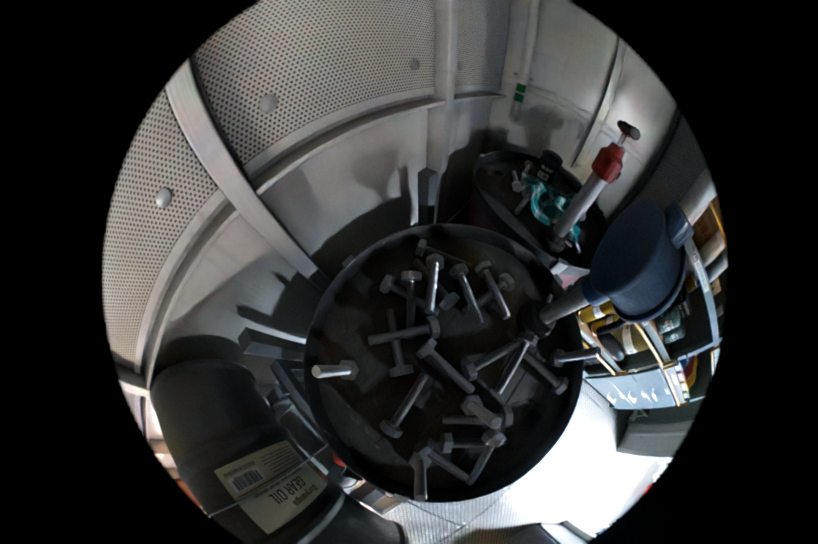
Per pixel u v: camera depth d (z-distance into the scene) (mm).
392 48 181
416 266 408
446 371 304
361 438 262
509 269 414
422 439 259
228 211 182
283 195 290
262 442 175
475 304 341
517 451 232
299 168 282
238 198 173
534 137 609
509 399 287
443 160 543
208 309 237
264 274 349
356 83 211
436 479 219
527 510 470
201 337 230
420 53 221
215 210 180
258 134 158
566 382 255
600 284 136
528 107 508
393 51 188
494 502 597
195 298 198
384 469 231
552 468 658
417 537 440
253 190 189
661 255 59
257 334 297
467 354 335
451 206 1036
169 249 107
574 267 370
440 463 222
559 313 254
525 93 460
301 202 336
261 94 114
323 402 292
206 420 109
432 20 140
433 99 362
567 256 430
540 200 529
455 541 383
